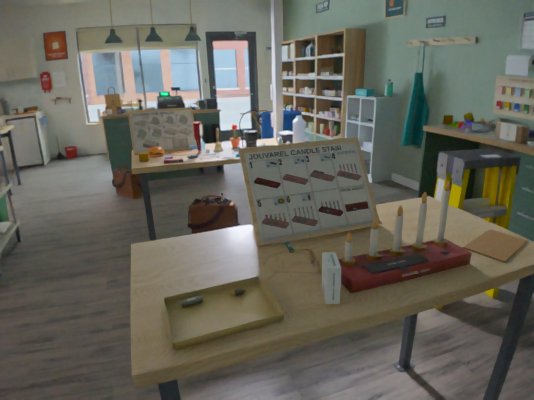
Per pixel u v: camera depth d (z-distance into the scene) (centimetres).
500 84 310.9
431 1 371.3
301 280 95.7
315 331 77.9
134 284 96.2
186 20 684.1
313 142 128.4
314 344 195.9
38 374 174.0
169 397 74.4
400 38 428.8
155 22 667.5
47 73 628.2
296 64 643.3
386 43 454.4
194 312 83.7
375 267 93.3
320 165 126.9
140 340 75.6
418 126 420.5
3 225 307.3
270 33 742.6
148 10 656.9
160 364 69.1
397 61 440.5
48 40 614.1
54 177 543.9
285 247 113.9
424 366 177.5
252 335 76.2
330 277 83.2
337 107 571.7
